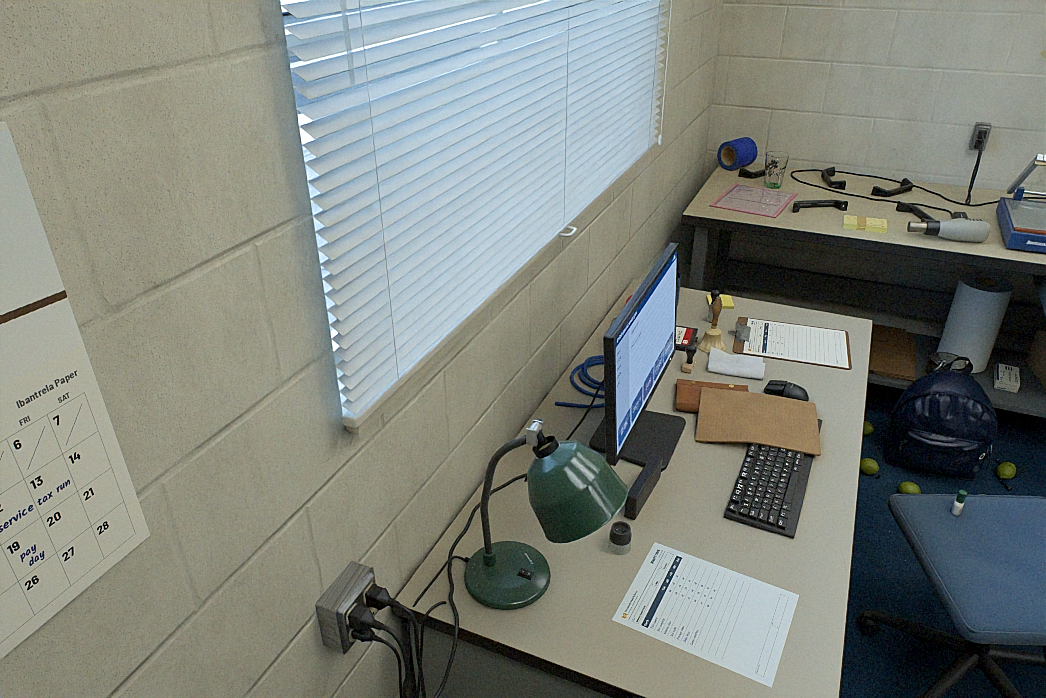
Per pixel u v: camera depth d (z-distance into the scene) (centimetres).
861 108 307.2
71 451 70.4
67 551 72.1
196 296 81.8
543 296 182.5
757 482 162.0
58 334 66.9
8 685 70.2
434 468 145.5
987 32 278.7
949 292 325.8
